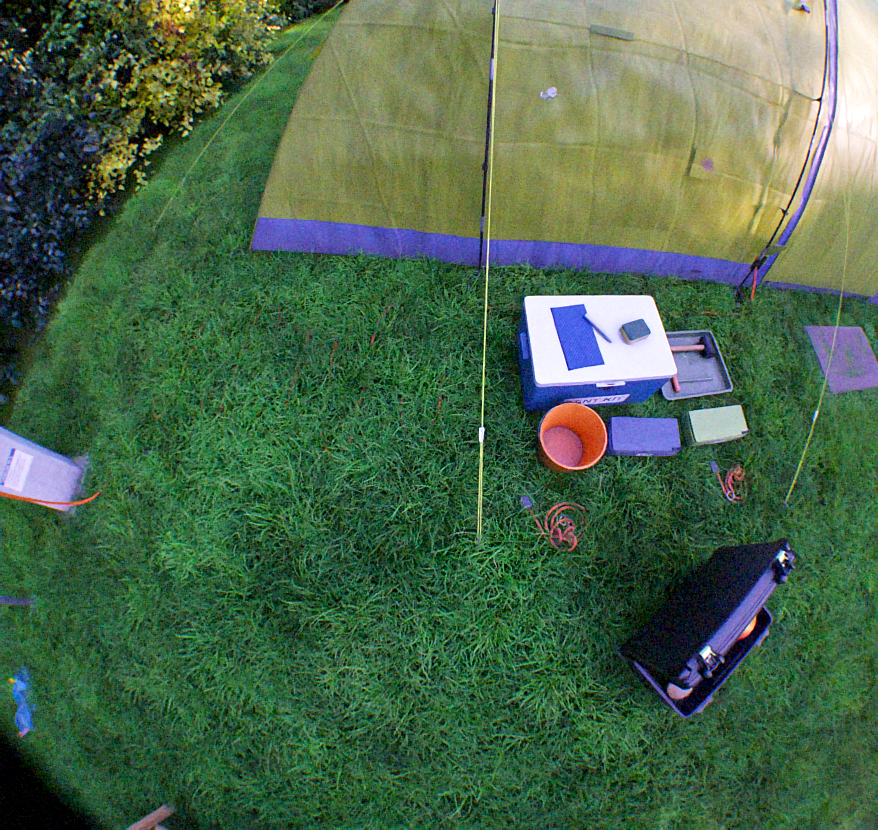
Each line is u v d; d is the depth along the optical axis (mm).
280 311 1455
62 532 781
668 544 1060
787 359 1514
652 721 749
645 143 1259
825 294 1781
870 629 805
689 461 1246
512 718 771
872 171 1231
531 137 1248
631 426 1264
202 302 1439
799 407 1379
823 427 1350
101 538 820
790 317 1670
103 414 1085
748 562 737
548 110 1182
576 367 1152
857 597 905
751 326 1640
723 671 746
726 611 619
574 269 1682
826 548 1053
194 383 1227
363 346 1396
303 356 1360
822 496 1159
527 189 1395
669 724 736
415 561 1022
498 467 1191
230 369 1292
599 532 1083
